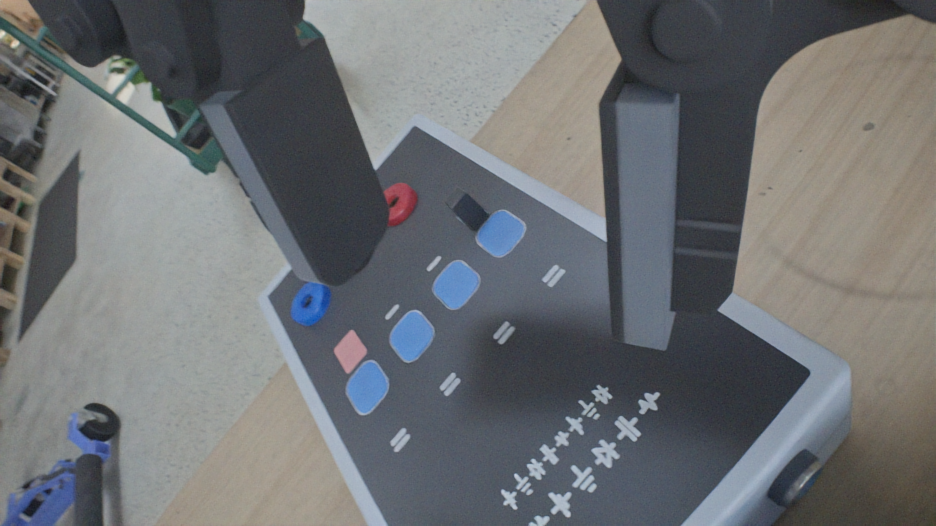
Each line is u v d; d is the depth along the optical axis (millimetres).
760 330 86
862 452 102
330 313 151
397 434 117
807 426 76
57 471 1369
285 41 79
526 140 202
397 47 1657
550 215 123
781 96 150
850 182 128
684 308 67
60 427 1801
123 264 2155
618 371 96
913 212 116
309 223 87
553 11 1287
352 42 1874
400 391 123
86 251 2581
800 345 81
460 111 1303
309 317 151
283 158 80
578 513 88
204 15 65
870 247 119
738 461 79
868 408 105
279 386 215
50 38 1229
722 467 80
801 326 120
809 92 146
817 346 80
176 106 1575
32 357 2360
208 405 1317
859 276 117
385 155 174
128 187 2651
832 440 94
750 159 50
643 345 70
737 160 51
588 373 99
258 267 1493
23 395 2206
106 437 1472
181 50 65
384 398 125
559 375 103
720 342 89
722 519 77
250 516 190
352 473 119
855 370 109
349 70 1773
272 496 188
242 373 1297
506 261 124
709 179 54
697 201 56
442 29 1552
